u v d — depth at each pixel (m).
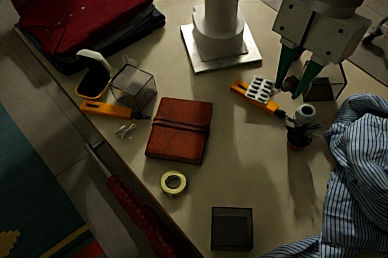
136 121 0.813
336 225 0.636
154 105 0.832
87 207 1.468
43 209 1.468
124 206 0.818
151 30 0.948
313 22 0.460
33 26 0.886
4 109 1.735
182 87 0.855
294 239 0.666
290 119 0.784
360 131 0.660
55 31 0.861
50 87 1.792
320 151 0.754
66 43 0.828
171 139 0.748
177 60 0.898
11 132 1.664
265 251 0.657
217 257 0.656
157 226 0.779
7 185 1.530
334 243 0.632
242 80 0.857
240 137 0.779
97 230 1.418
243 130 0.788
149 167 0.753
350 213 0.641
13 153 1.607
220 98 0.834
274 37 0.922
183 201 0.713
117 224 1.426
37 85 1.802
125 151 0.775
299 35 0.484
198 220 0.692
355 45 0.470
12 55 1.914
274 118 0.800
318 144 0.762
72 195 1.497
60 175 1.546
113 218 1.439
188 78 0.868
